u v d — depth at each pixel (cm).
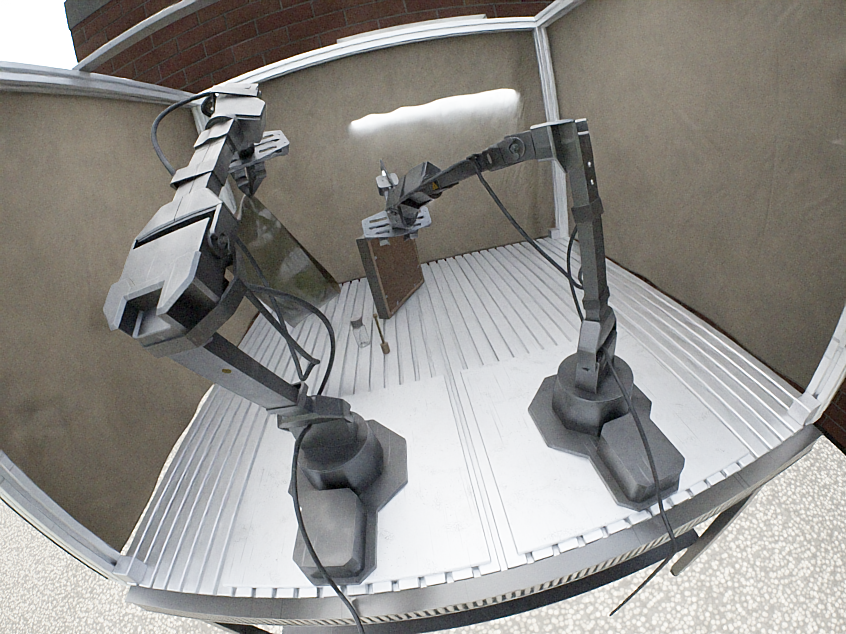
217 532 42.9
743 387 45.6
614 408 43.0
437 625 67.4
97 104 48.6
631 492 34.4
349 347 87.2
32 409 31.0
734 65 37.4
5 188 29.2
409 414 60.3
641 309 74.2
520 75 101.2
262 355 93.1
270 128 100.9
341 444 45.9
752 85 35.7
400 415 60.5
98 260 50.2
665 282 77.1
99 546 32.0
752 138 40.1
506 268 111.6
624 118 73.2
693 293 67.7
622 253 94.6
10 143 29.2
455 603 31.2
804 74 25.6
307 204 115.8
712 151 50.5
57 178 39.9
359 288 122.1
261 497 47.8
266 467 53.7
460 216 125.1
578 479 41.1
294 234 120.4
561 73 93.8
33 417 30.9
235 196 109.9
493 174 118.1
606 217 98.5
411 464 50.1
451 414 58.2
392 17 98.5
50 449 32.3
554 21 84.1
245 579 34.9
